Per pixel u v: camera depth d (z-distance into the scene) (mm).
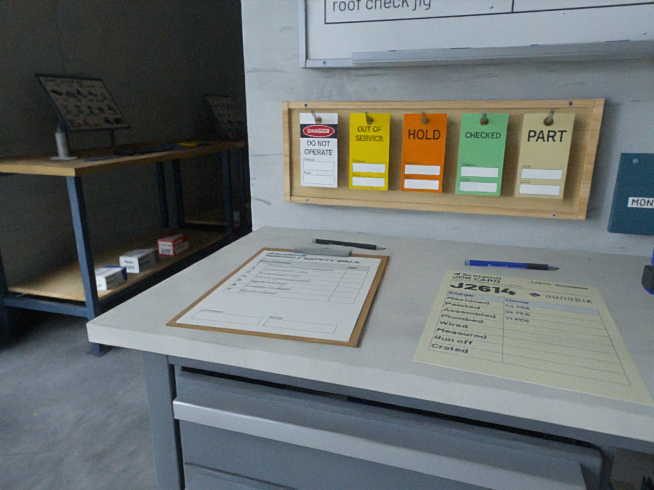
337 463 548
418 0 806
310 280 698
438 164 855
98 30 2899
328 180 925
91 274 2149
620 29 735
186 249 2942
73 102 2543
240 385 568
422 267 766
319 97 923
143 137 3350
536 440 478
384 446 482
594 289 674
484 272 743
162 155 2495
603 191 821
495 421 491
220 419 539
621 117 785
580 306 617
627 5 724
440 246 880
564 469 452
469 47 761
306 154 924
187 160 3877
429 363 480
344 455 542
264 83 949
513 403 437
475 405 449
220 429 588
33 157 2331
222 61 4272
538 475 444
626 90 773
